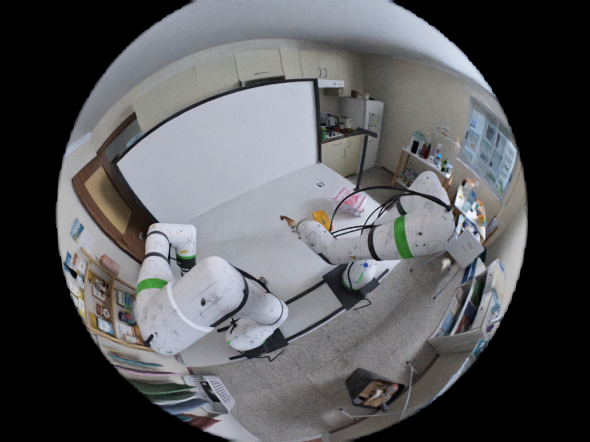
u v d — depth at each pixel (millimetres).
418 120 1409
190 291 171
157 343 100
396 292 1191
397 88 1347
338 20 367
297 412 400
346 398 475
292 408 452
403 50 565
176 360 640
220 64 750
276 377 774
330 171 1481
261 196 1339
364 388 361
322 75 1270
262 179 1422
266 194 1349
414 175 1879
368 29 398
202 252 997
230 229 1121
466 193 931
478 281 486
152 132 608
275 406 476
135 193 758
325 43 1075
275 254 936
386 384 345
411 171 2058
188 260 513
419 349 623
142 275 198
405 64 863
